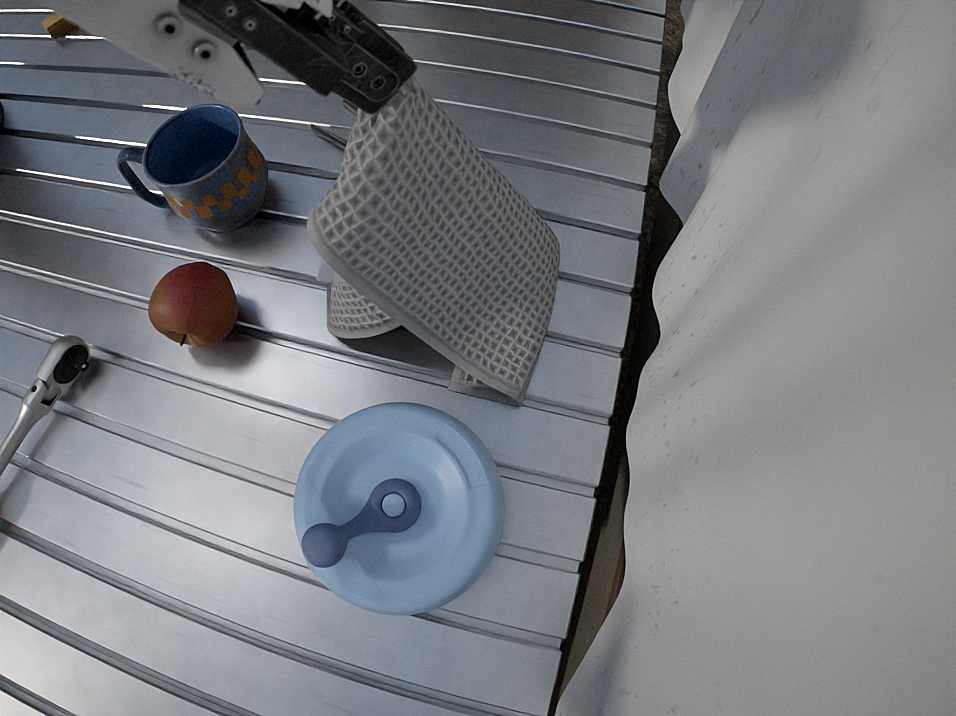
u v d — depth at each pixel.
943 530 0.083
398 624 0.341
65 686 0.319
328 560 0.288
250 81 0.145
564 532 0.363
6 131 0.529
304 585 0.350
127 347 0.417
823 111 0.180
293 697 0.322
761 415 0.178
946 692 0.075
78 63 0.560
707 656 0.179
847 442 0.117
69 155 0.502
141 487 0.375
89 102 0.535
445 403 0.398
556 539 0.361
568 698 0.306
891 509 0.098
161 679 0.334
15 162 0.503
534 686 0.325
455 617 0.353
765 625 0.147
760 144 0.230
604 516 1.049
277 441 0.388
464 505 0.321
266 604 0.345
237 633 0.345
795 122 0.201
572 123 0.496
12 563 0.351
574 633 0.975
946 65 0.115
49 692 0.317
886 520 0.099
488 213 0.322
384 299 0.314
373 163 0.241
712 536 0.199
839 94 0.168
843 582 0.113
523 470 0.385
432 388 0.402
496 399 0.396
